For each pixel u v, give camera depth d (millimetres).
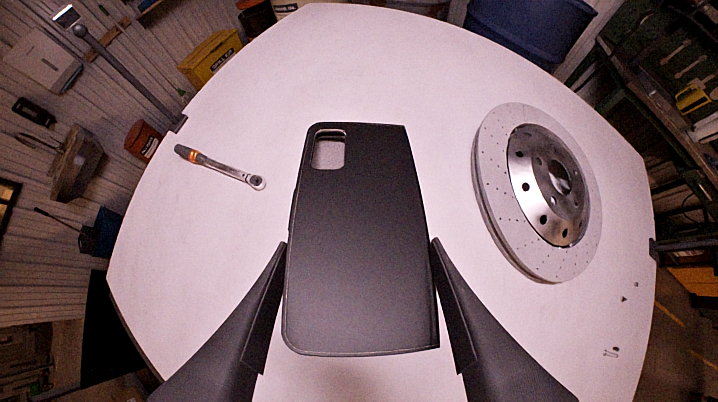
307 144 160
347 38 459
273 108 391
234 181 346
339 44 450
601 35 397
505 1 405
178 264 305
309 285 107
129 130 986
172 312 275
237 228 319
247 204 330
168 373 229
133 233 336
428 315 101
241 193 337
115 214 1100
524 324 235
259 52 480
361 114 366
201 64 1169
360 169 149
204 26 1193
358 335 94
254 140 369
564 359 193
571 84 782
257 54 477
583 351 186
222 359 51
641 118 501
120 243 331
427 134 346
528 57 542
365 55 426
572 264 221
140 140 1025
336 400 226
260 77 433
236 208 330
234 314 71
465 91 376
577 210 232
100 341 465
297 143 357
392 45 436
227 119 398
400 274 113
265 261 300
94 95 610
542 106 362
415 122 354
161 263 308
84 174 632
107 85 679
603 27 361
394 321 99
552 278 222
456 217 300
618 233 245
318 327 95
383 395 226
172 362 239
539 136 281
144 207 354
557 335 214
